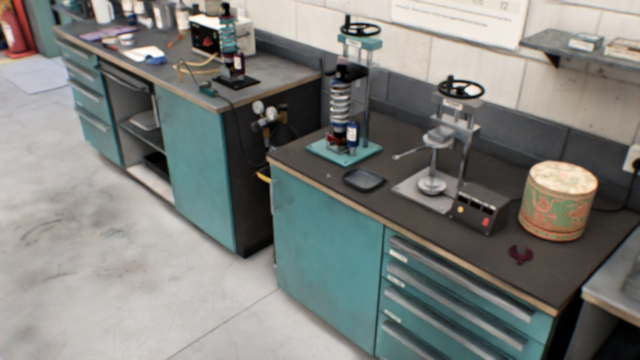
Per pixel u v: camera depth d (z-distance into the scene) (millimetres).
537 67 1903
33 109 4517
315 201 2088
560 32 1774
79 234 3064
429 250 1740
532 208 1681
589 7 1714
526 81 1951
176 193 3006
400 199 1890
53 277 2761
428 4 2105
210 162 2583
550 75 1880
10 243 3000
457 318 1766
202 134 2536
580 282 1531
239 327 2465
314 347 2365
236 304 2588
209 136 2495
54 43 5556
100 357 2329
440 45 2150
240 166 2563
